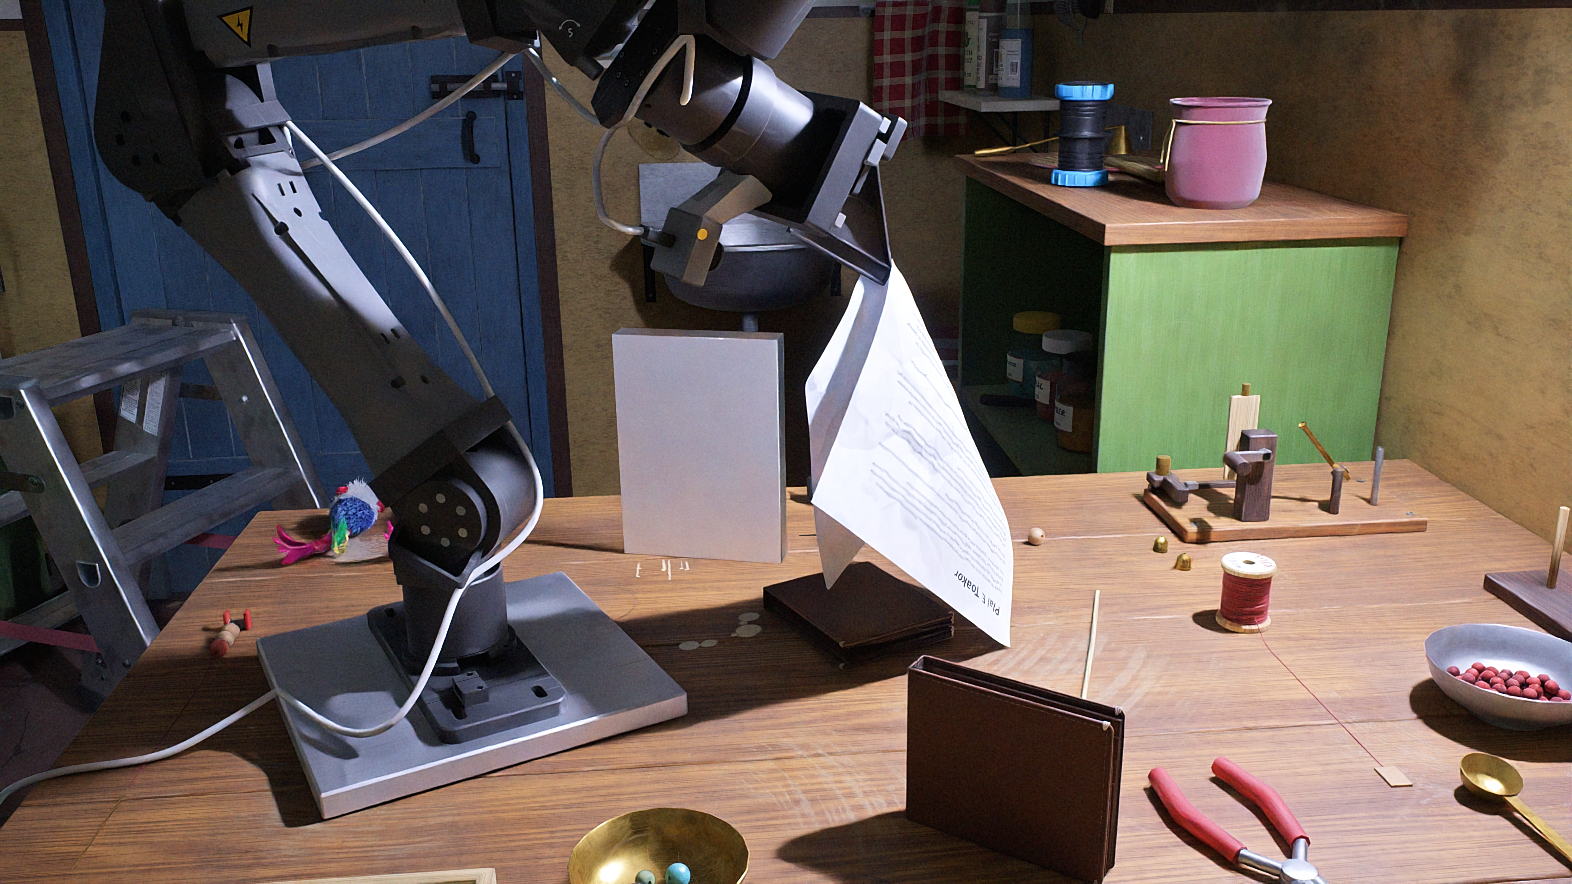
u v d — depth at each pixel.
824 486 0.741
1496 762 0.706
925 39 2.586
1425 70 1.173
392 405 0.746
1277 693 0.807
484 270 2.744
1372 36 1.258
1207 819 0.664
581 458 2.873
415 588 0.780
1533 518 1.051
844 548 0.901
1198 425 1.260
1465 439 1.137
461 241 2.721
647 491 1.013
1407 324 1.219
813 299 2.811
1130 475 1.191
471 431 0.761
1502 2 1.062
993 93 2.392
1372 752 0.742
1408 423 1.225
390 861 0.659
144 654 0.881
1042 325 1.747
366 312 0.757
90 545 1.714
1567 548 1.012
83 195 2.611
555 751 0.750
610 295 2.769
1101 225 1.191
